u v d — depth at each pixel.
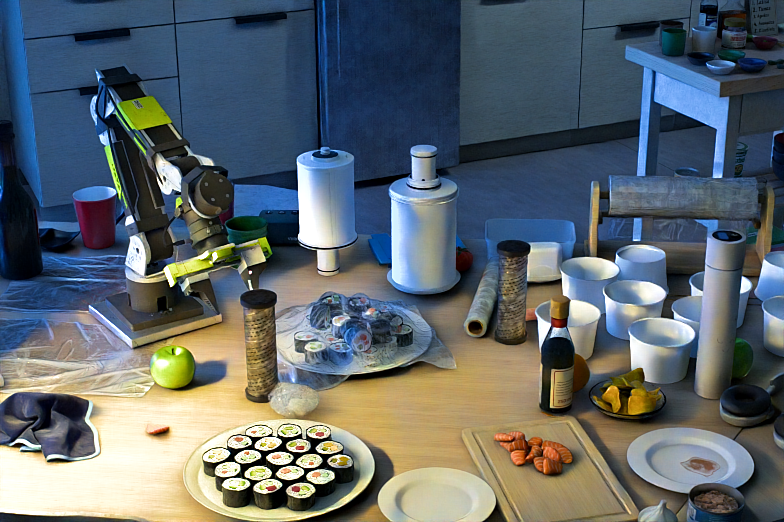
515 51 5.506
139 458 2.038
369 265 2.726
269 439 2.019
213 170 2.211
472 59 5.437
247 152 5.174
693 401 2.191
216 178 2.197
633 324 2.292
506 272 2.341
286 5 5.025
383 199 5.264
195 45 4.934
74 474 1.996
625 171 5.556
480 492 1.919
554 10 5.513
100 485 1.968
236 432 2.081
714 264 2.109
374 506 1.914
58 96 4.790
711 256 2.110
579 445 2.043
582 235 4.900
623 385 2.159
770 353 2.348
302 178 2.584
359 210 5.153
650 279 2.544
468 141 5.567
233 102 5.076
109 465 2.020
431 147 2.513
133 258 2.426
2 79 5.262
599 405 2.117
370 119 5.260
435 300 2.566
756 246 2.720
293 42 5.090
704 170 5.563
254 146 5.177
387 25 5.146
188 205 2.209
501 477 1.961
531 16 5.479
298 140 5.245
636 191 2.625
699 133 6.034
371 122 5.267
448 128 5.421
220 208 2.180
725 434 2.092
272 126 5.178
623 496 1.911
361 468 1.990
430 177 2.509
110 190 2.831
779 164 3.985
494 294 2.511
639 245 2.619
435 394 2.221
